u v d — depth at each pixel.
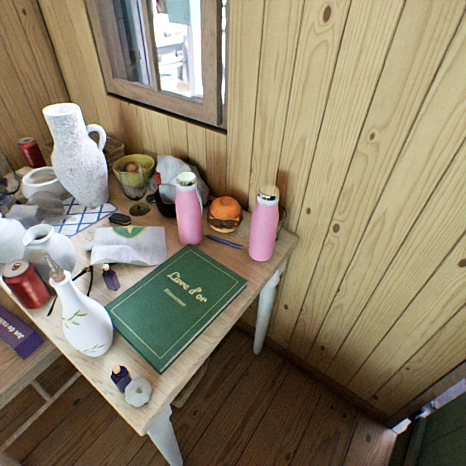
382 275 0.815
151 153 1.160
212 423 1.193
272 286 1.025
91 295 0.734
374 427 1.195
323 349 1.172
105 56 1.015
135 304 0.689
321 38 0.593
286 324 1.236
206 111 0.876
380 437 1.169
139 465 1.086
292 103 0.703
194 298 0.706
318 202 0.812
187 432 1.167
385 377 1.036
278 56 0.663
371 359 1.029
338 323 1.033
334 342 1.104
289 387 1.303
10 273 0.630
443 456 0.773
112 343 0.642
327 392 1.290
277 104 0.728
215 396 1.269
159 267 0.776
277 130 0.768
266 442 1.148
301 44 0.621
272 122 0.764
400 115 0.582
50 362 0.974
